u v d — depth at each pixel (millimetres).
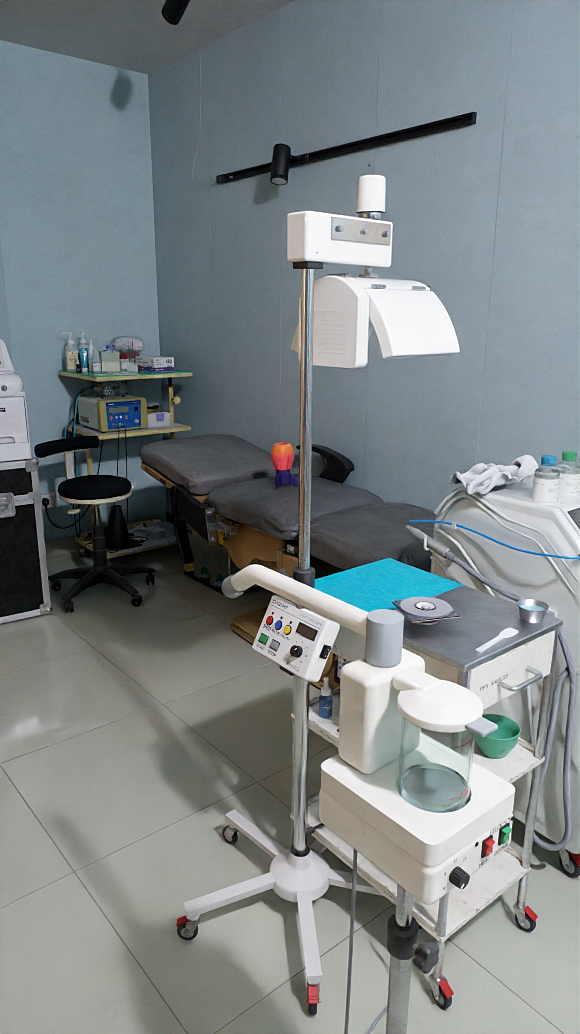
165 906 1771
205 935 1689
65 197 3894
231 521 2946
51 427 4130
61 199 3883
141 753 2385
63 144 3827
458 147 2570
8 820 2067
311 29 3018
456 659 1320
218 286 3856
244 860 1921
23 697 2727
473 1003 1527
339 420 3302
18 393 3147
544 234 2376
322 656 1481
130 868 1891
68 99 3792
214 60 3550
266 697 2739
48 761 2340
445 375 2790
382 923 1726
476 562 1872
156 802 2147
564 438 2447
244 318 3726
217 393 4042
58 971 1594
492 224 2518
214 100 3605
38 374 4016
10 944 1661
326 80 3003
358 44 2839
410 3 2621
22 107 3662
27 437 3211
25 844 1974
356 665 930
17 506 3262
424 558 2280
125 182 4084
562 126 2267
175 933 1694
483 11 2406
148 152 4129
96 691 2774
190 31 3408
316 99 3065
